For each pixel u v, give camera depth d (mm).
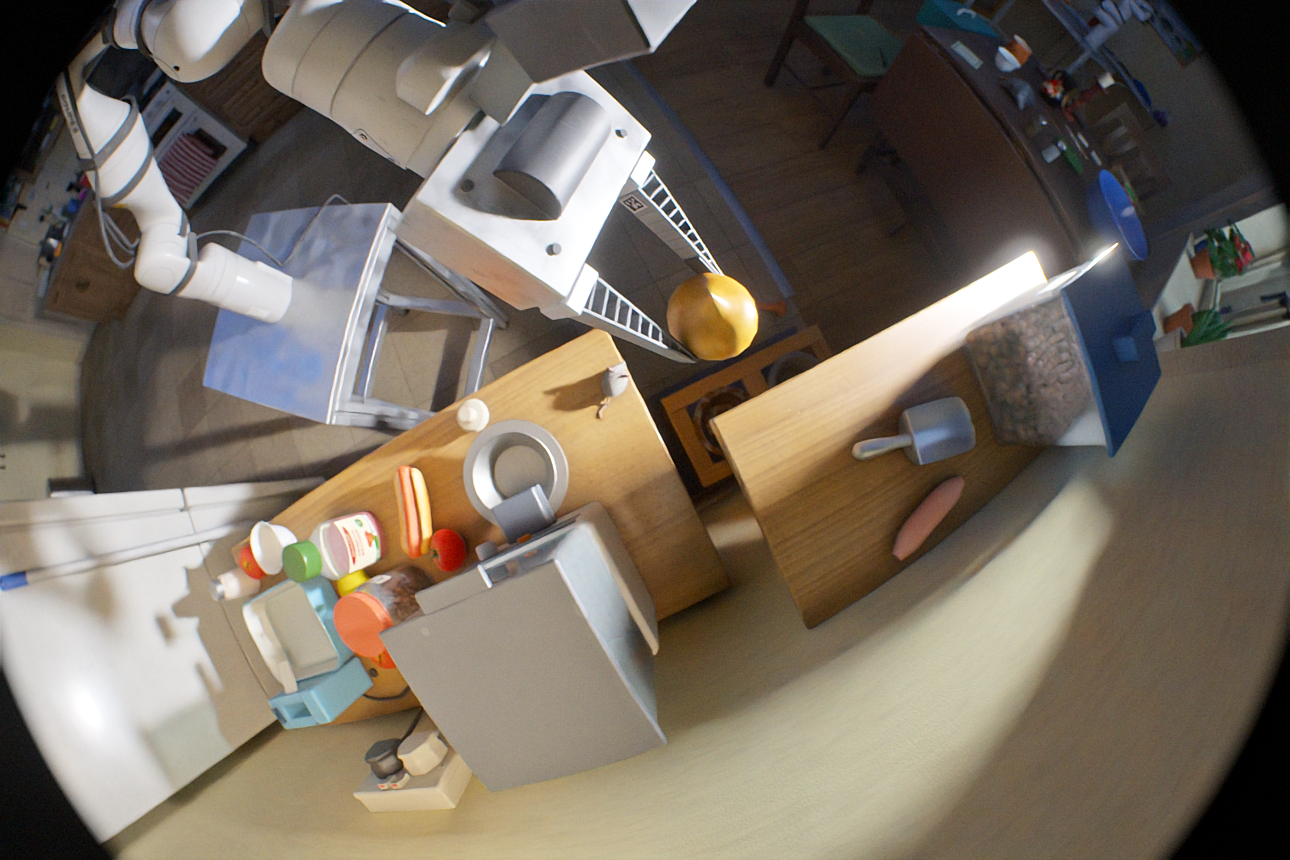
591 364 554
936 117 784
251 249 574
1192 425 159
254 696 570
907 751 175
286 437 1310
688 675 404
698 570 545
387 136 137
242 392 563
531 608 253
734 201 1336
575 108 165
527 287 198
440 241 173
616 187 208
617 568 410
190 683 411
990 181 750
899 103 871
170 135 752
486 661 252
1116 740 67
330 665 487
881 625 317
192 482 1301
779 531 378
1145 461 205
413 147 145
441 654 252
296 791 318
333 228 573
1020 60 563
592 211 201
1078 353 299
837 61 948
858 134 1355
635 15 74
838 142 1353
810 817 166
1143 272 579
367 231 573
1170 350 287
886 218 1341
